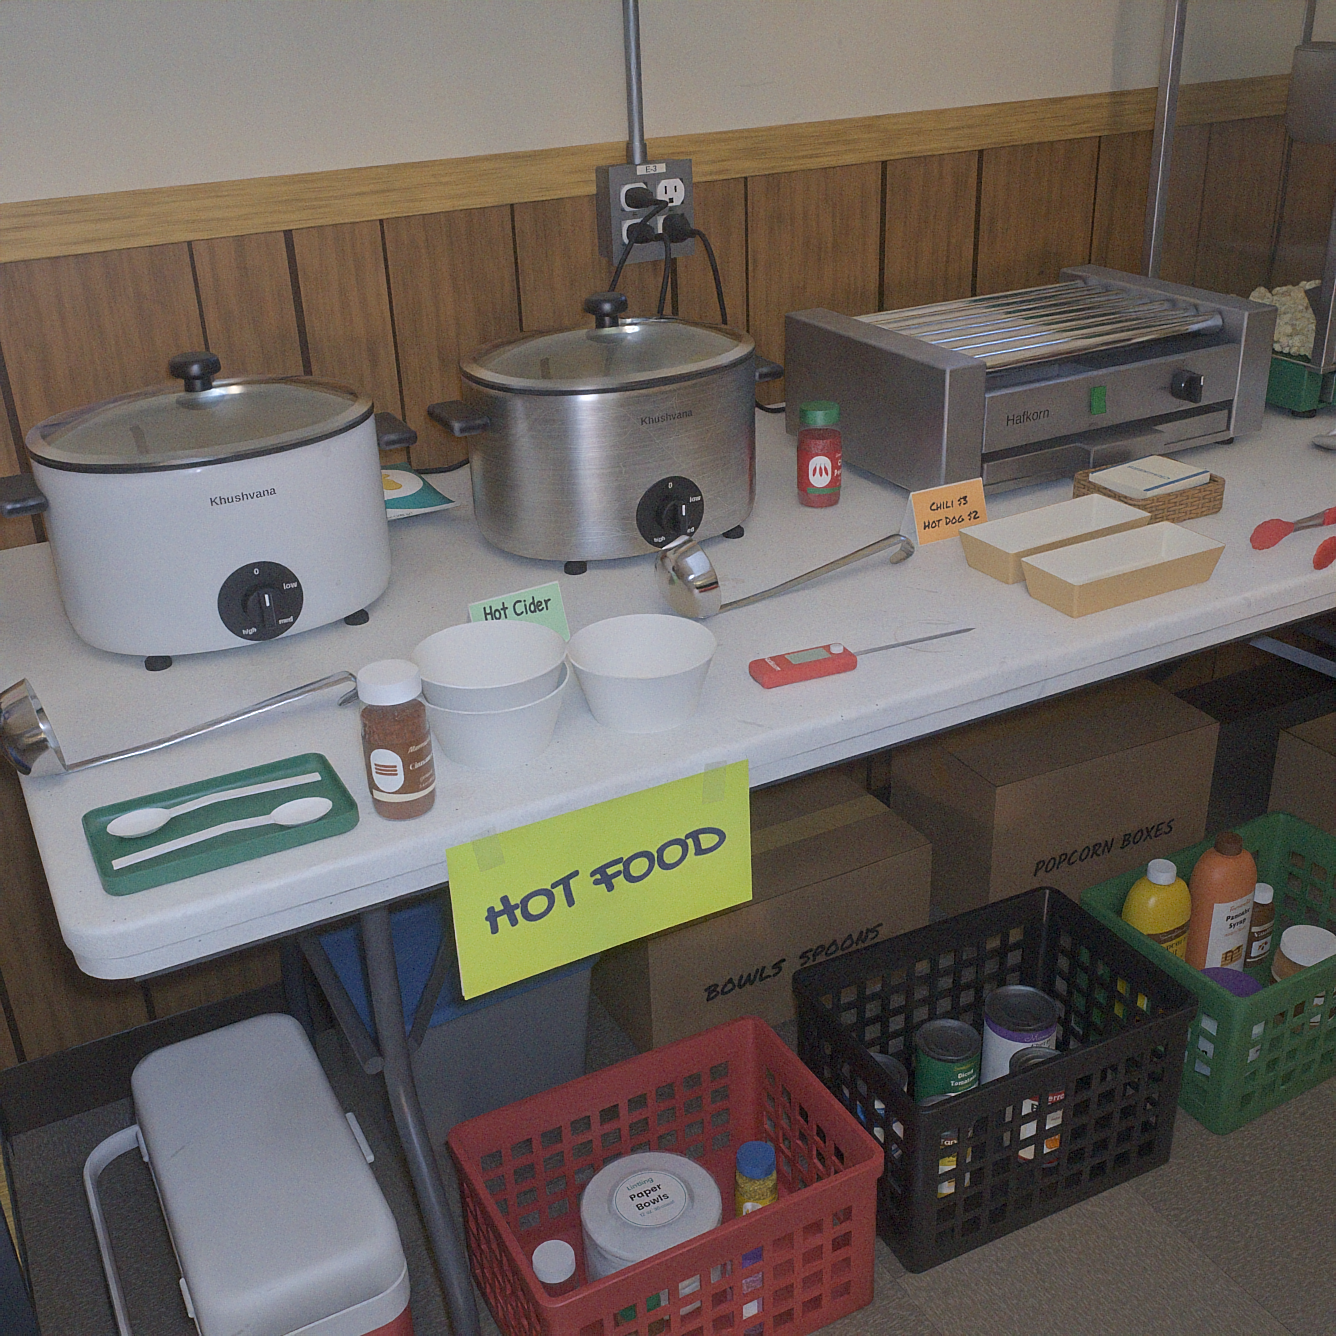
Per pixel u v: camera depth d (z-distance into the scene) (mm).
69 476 1199
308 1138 1378
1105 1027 1770
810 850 1957
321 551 1275
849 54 1812
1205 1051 1813
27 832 1688
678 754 1102
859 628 1290
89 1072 1835
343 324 1643
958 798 2063
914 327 1639
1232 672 2594
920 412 1509
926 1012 1966
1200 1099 1796
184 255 1539
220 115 1508
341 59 1542
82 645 1318
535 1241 1632
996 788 1971
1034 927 1827
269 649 1296
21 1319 1419
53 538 1252
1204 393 1632
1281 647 1920
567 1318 1340
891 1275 1584
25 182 1448
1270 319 1637
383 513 1350
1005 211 2004
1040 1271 1581
